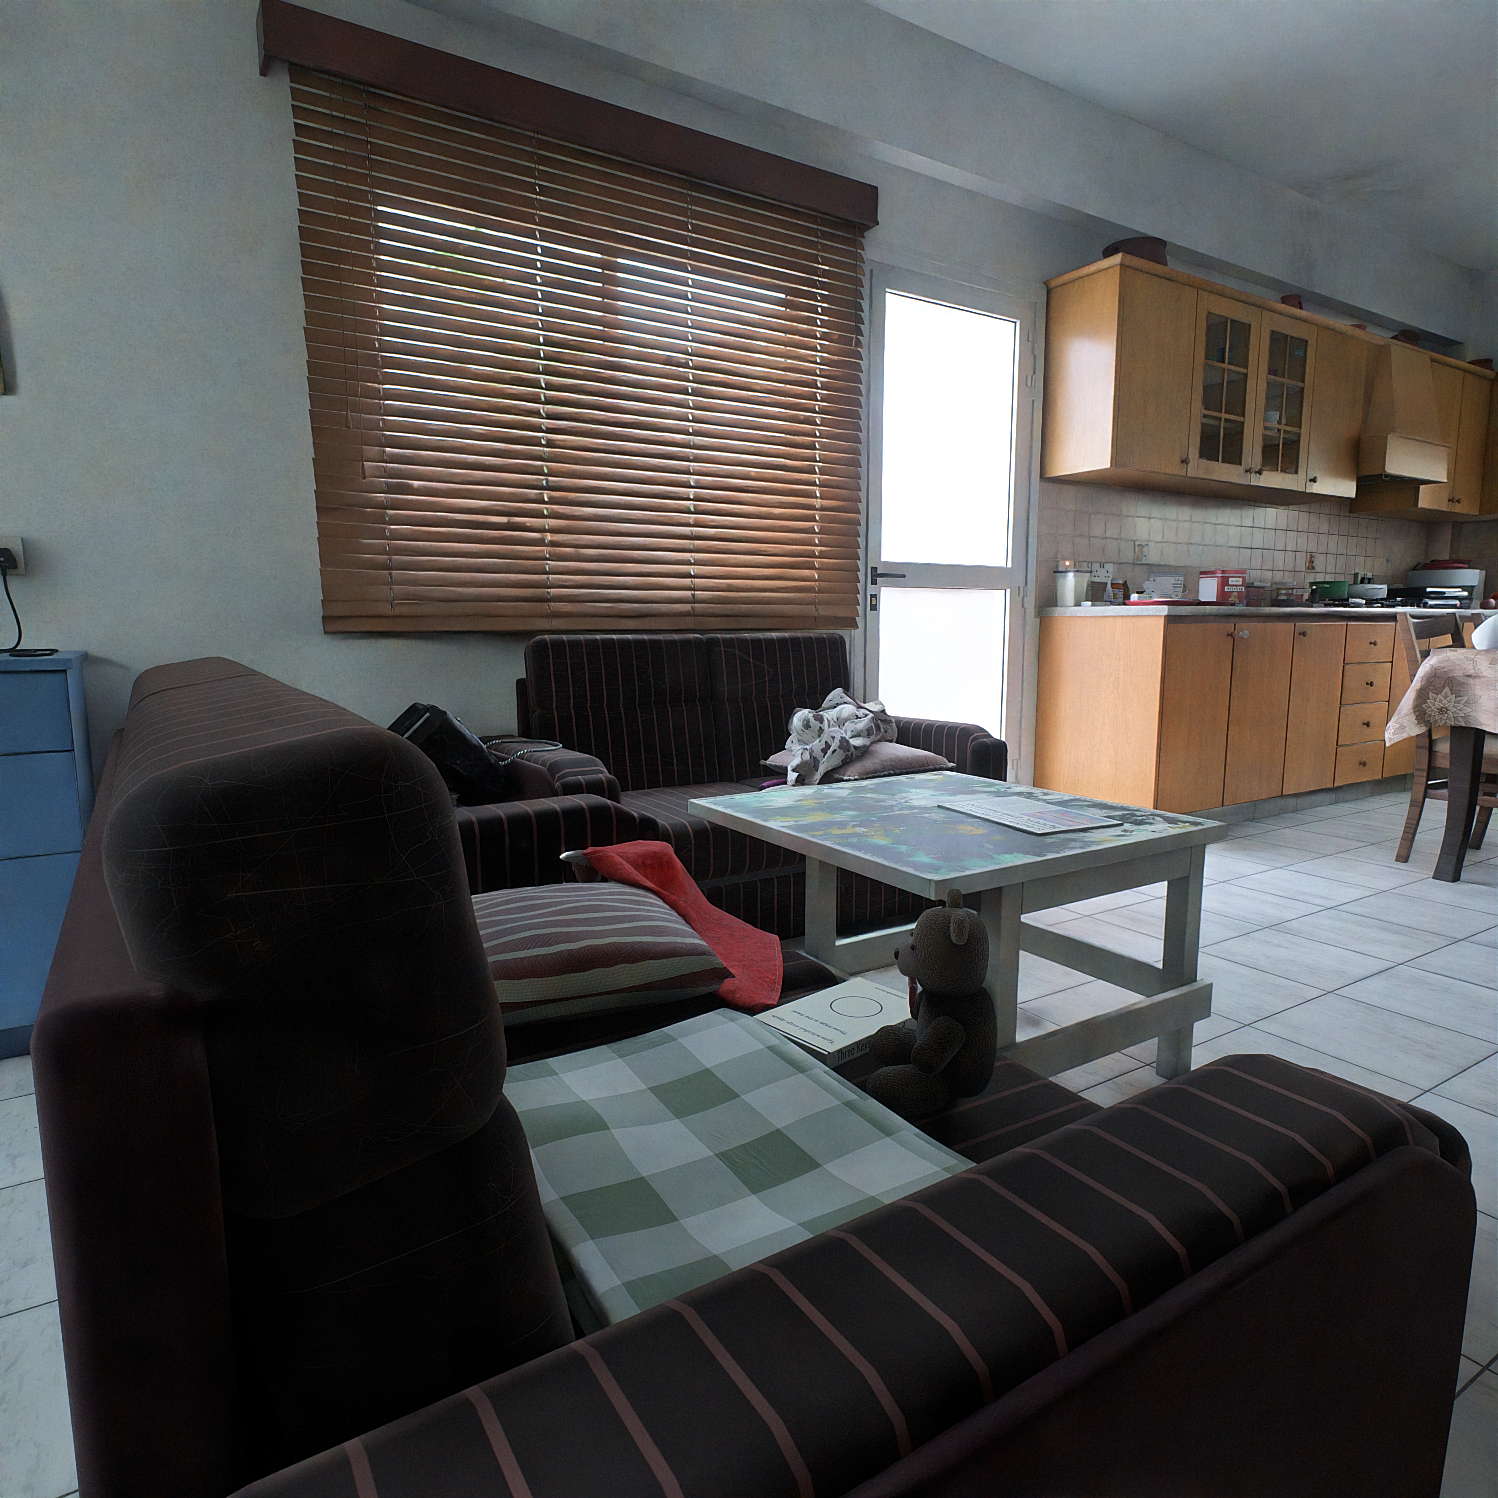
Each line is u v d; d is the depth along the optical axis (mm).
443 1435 408
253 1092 405
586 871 1509
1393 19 3236
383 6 2482
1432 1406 704
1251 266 4421
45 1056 363
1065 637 3954
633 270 2858
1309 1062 1882
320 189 2391
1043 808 1859
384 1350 447
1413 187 4491
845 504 3387
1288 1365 572
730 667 3026
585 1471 390
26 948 1842
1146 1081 1805
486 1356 476
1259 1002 2178
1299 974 2350
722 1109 893
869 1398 428
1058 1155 612
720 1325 469
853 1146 819
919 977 951
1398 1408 670
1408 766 4760
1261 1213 572
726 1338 460
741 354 3099
